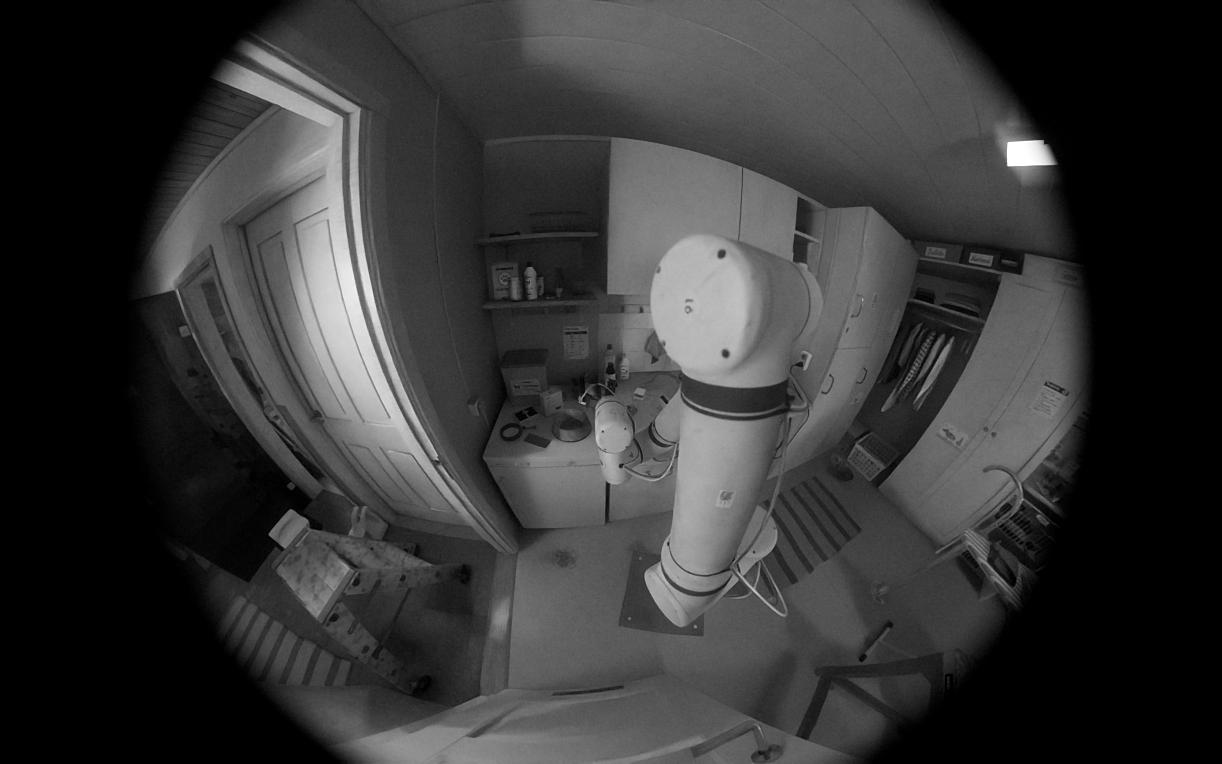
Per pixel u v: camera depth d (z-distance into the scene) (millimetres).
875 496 987
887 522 752
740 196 722
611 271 811
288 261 317
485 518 772
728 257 139
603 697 291
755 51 219
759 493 211
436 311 615
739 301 139
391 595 537
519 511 1012
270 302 335
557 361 1321
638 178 665
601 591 837
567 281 1131
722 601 718
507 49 261
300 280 361
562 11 174
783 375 172
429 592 642
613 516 1165
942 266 599
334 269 399
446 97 364
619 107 578
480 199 845
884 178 454
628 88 465
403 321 441
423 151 386
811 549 838
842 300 811
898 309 868
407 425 483
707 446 209
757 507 422
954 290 613
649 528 1214
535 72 368
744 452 188
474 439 839
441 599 631
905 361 1071
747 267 131
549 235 812
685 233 777
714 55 272
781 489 1345
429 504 970
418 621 480
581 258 1084
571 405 1169
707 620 639
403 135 292
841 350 885
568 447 893
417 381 496
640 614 708
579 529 1205
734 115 515
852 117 278
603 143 832
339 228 247
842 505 1036
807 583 660
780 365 168
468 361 857
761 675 320
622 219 730
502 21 173
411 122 297
